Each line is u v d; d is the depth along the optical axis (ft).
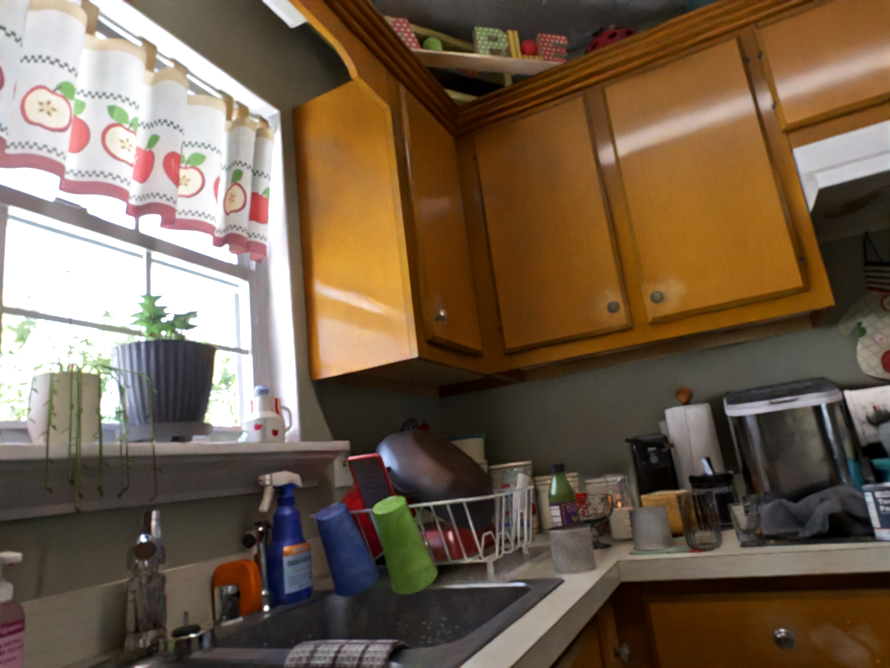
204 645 2.632
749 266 4.604
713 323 4.715
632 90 5.242
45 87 3.221
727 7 4.919
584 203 5.274
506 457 6.335
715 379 5.559
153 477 3.152
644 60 5.256
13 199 3.218
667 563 3.564
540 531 5.811
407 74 5.124
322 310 4.794
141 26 4.050
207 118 4.236
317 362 4.735
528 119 5.650
